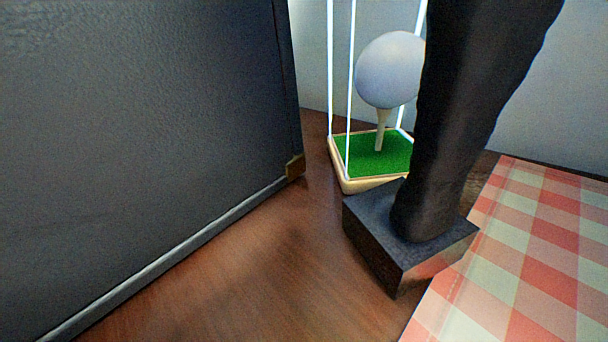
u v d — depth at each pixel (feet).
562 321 0.214
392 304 0.245
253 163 0.341
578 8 0.338
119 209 0.220
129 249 0.243
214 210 0.315
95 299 0.235
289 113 0.368
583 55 0.356
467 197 0.376
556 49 0.373
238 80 0.270
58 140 0.170
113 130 0.194
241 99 0.283
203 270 0.304
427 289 0.251
